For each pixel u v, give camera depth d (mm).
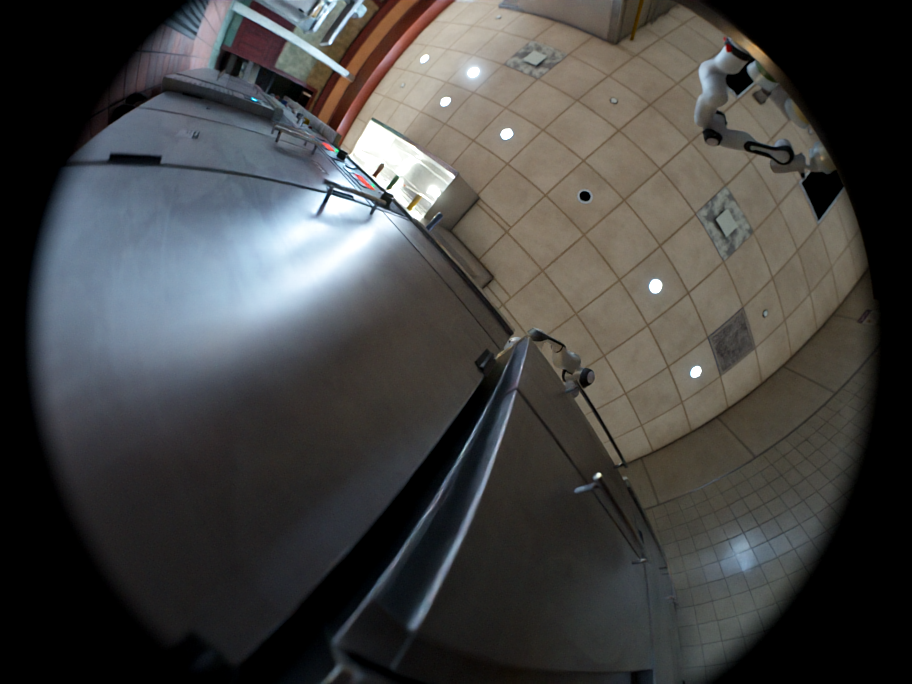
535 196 1674
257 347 101
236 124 179
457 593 56
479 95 1434
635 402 1729
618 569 138
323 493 84
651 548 305
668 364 1457
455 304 384
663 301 1362
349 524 81
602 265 1590
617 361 1751
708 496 728
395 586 62
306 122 577
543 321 2041
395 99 1834
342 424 120
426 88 1609
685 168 816
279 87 2309
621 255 1467
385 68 1580
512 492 128
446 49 1222
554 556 105
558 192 1557
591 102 994
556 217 1655
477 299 507
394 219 460
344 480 97
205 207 95
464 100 1525
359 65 1878
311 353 132
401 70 1580
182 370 55
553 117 1248
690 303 1205
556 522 135
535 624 53
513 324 2210
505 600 62
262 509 55
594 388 1945
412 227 522
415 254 403
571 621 60
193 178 84
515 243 1933
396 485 117
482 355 329
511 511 115
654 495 1245
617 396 1827
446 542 83
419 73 1528
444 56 1290
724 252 858
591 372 897
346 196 343
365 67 1553
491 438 174
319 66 1474
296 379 113
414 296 293
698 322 1192
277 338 116
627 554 180
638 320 1544
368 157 2029
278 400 96
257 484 61
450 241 1786
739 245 727
